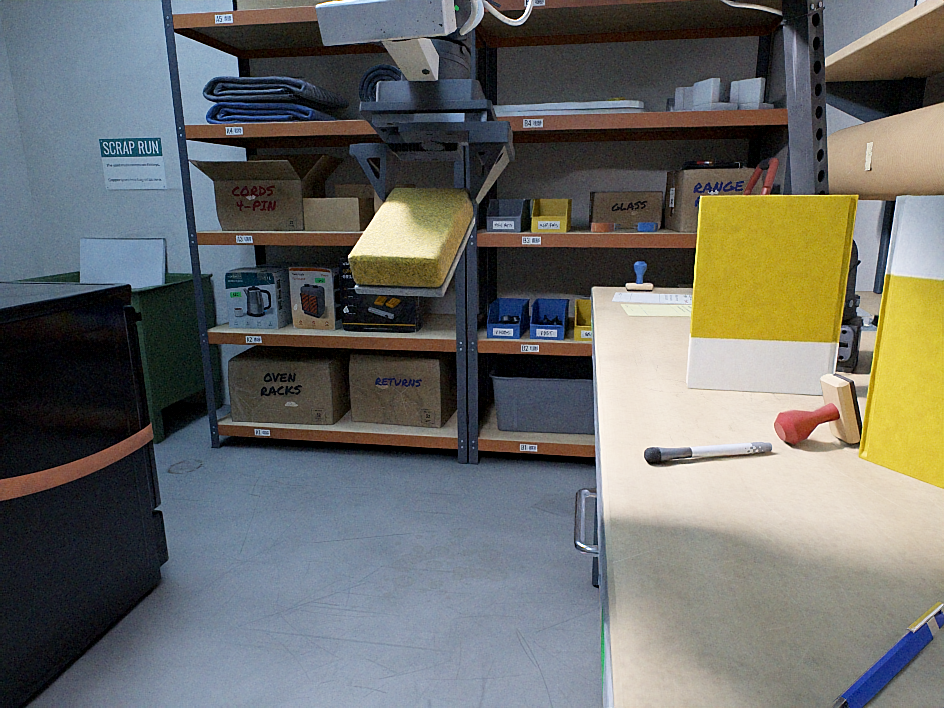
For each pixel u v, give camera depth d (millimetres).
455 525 2288
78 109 3370
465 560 2067
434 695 1509
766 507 513
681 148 2930
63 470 1546
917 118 1071
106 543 1701
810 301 771
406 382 2887
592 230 2583
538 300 2909
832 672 336
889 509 508
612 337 1129
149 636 1719
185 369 3243
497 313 2911
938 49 1180
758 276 777
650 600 396
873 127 1242
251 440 3102
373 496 2513
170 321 3112
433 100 498
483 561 2061
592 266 3123
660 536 470
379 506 2432
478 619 1779
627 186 3008
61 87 3356
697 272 791
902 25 1014
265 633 1728
